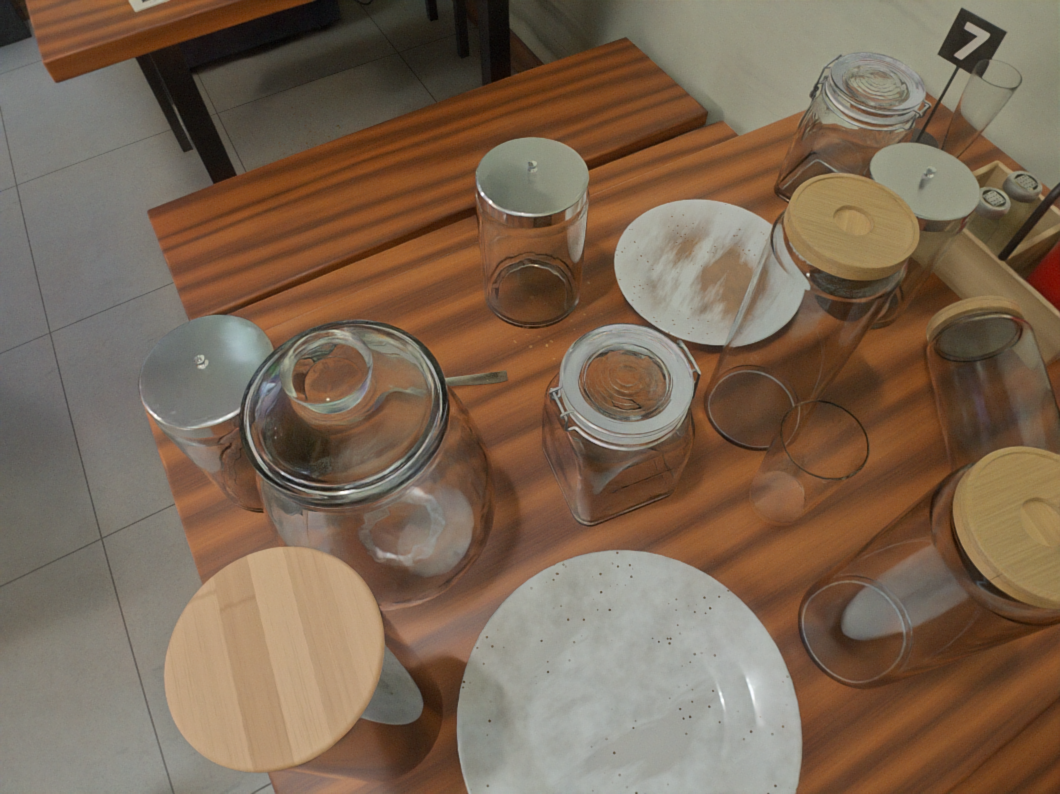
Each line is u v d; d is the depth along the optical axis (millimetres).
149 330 1667
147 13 1055
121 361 1622
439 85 2140
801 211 479
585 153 1324
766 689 553
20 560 1378
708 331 732
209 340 536
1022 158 922
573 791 527
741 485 664
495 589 613
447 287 781
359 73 2169
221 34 2106
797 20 1156
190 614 329
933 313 770
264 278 1165
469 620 599
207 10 1062
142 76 2167
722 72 1378
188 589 1355
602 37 1697
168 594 1349
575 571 598
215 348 532
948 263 775
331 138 2014
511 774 524
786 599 610
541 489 660
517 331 752
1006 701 566
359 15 2332
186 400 509
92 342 1649
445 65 2191
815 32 1135
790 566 624
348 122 2050
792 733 533
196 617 328
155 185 1917
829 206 482
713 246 805
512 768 527
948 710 563
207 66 2191
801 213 478
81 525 1418
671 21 1444
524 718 552
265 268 1176
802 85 1212
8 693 1250
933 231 622
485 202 620
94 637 1305
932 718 560
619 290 781
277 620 328
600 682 567
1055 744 813
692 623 585
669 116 1381
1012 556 356
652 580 597
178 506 649
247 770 296
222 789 1180
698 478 667
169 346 534
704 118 1401
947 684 573
